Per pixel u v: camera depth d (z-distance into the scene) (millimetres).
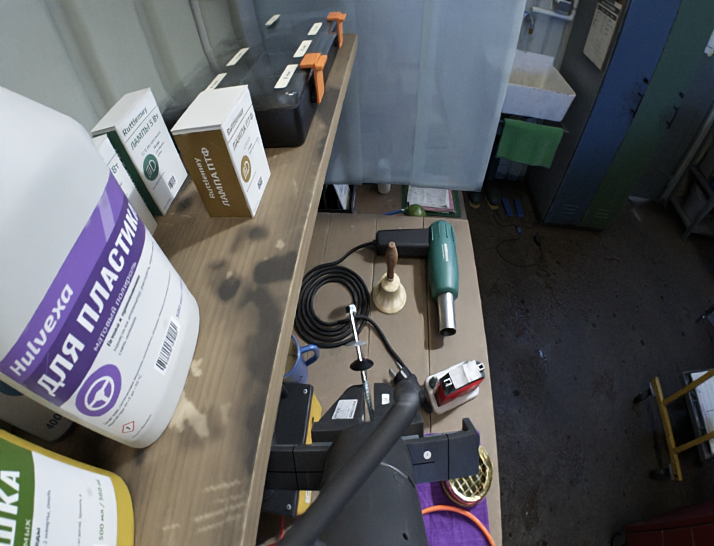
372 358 606
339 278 707
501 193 2149
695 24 797
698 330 1409
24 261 65
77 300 88
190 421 150
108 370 104
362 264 734
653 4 833
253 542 131
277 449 174
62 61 173
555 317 1579
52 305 77
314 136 292
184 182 267
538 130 1429
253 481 136
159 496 127
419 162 1147
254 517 134
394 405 74
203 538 118
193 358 171
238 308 189
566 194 1685
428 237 701
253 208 231
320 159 270
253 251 214
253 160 225
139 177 210
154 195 227
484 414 531
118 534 102
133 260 119
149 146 215
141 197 215
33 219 67
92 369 96
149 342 130
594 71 1220
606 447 1167
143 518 120
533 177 2022
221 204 224
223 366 168
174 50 325
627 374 1346
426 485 472
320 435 182
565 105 1363
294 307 206
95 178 96
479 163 2004
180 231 231
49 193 73
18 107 61
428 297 677
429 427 527
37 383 74
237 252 215
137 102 198
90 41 199
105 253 102
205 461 139
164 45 307
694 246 1799
